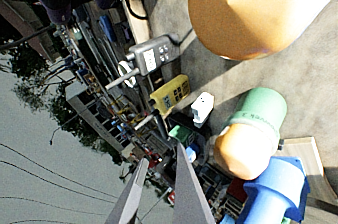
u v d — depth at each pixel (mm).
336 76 84
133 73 203
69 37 1500
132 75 204
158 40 197
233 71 192
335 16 69
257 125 126
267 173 194
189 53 234
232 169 130
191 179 69
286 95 147
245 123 136
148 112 926
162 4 196
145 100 807
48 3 174
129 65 438
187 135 352
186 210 55
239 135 126
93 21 588
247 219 166
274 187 167
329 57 81
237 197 312
